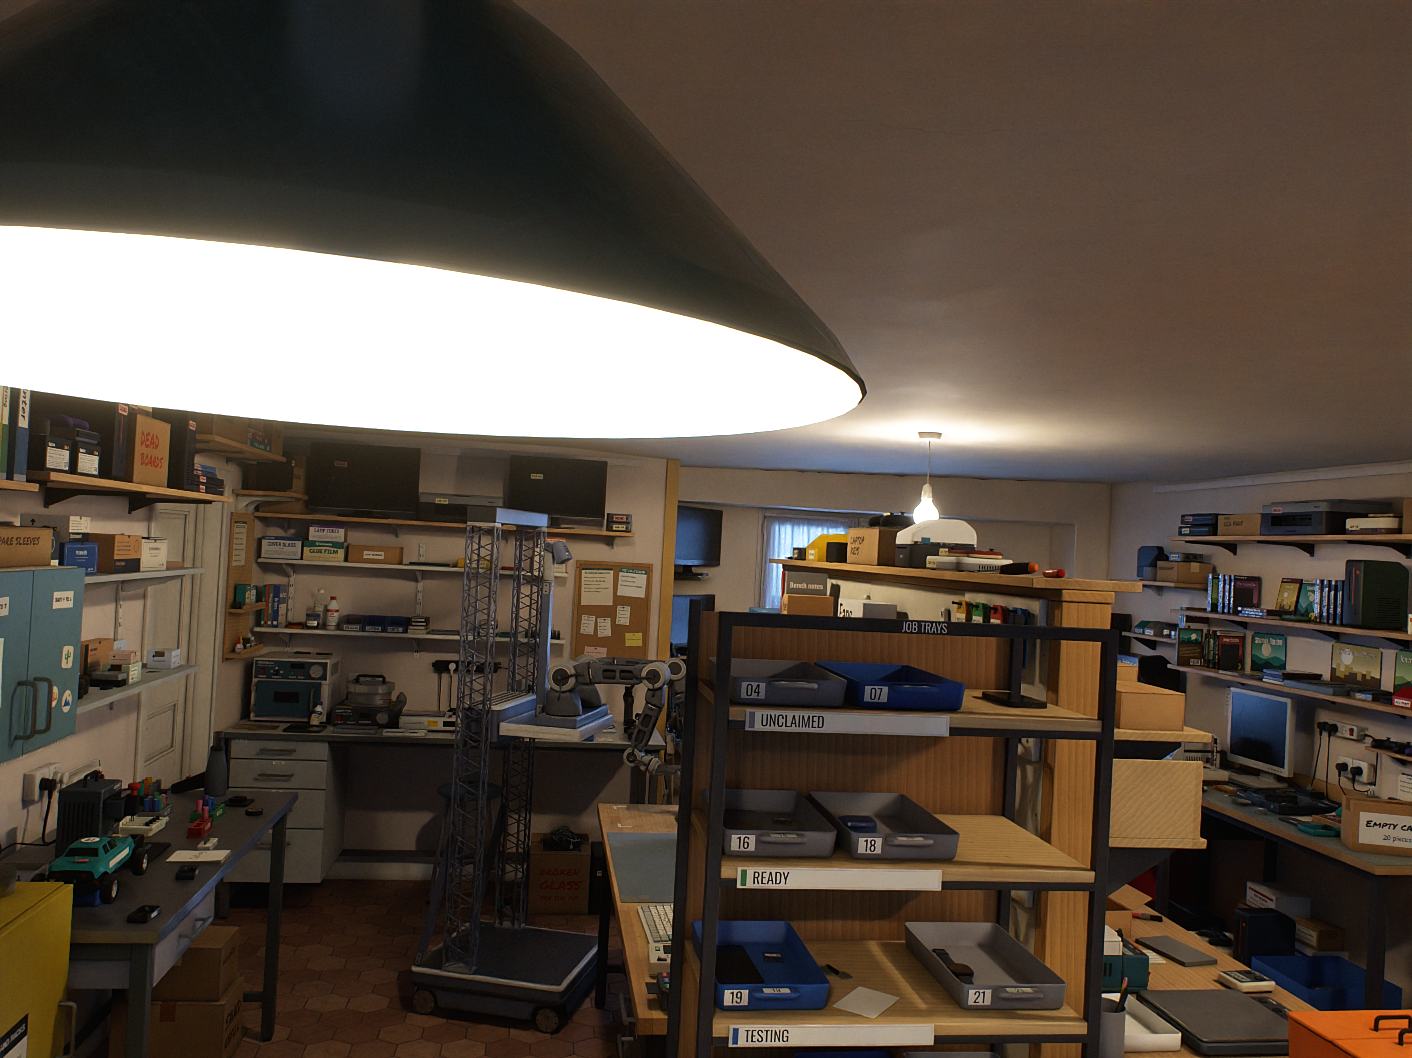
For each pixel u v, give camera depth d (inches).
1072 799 82.16
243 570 211.41
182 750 195.32
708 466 255.09
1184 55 43.79
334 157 7.85
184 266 16.16
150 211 7.10
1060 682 82.09
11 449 97.13
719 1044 63.34
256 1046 154.37
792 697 65.55
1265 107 48.21
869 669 77.87
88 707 118.88
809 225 68.95
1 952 86.97
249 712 223.35
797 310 10.26
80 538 119.29
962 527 114.70
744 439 201.48
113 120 7.73
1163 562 230.19
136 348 16.74
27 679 89.98
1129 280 77.91
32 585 90.06
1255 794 183.92
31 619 90.08
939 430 172.04
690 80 48.57
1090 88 47.24
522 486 226.39
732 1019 64.22
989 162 56.54
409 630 224.31
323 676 215.16
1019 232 68.09
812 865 64.62
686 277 8.87
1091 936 66.61
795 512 274.56
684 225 9.65
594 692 178.03
